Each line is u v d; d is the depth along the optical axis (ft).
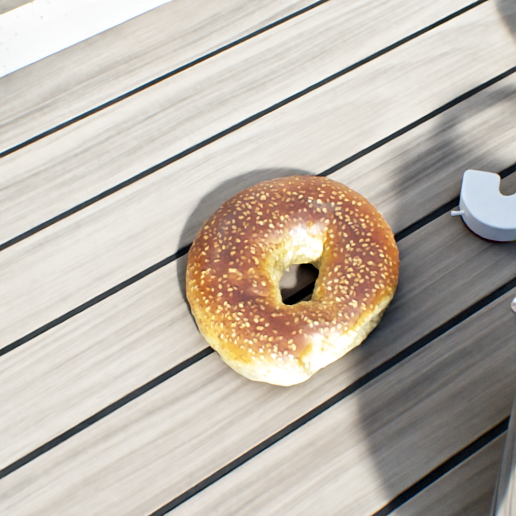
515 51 1.903
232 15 1.949
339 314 1.479
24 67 1.863
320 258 1.568
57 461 1.425
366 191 1.706
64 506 1.388
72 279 1.599
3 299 1.576
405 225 1.667
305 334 1.465
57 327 1.548
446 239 1.653
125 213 1.675
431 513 1.389
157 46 1.898
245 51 1.893
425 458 1.434
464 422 1.466
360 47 1.903
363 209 1.566
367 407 1.478
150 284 1.595
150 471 1.418
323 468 1.423
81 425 1.460
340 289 1.495
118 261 1.620
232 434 1.452
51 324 1.555
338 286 1.498
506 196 1.648
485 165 1.742
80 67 1.865
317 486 1.408
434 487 1.410
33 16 1.930
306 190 1.578
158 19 1.940
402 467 1.425
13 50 1.914
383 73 1.866
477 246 1.646
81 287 1.591
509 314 1.571
